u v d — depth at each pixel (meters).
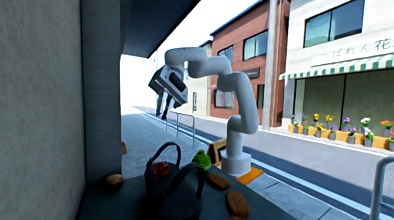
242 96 0.562
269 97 6.131
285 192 1.907
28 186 0.143
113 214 0.316
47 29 0.191
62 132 0.241
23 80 0.138
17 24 0.131
